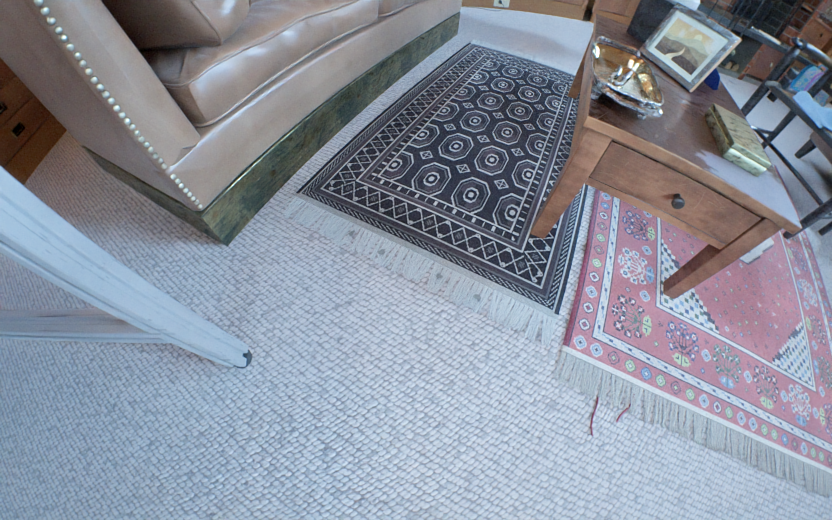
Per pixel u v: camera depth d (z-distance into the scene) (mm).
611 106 424
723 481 392
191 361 510
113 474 381
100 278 216
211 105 455
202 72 409
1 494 305
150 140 388
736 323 565
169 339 339
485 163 810
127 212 708
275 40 515
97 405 442
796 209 828
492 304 592
